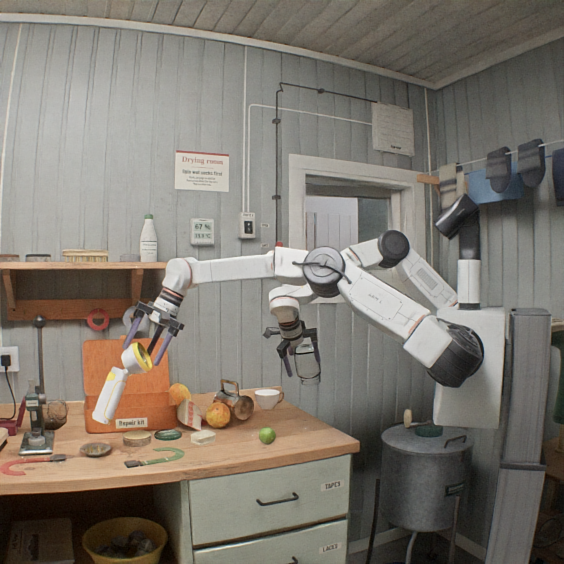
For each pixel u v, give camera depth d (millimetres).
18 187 1478
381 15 1605
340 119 1999
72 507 1548
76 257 1486
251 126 1831
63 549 1242
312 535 1307
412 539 1693
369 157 2065
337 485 1336
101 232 1608
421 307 1047
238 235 1813
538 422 1052
